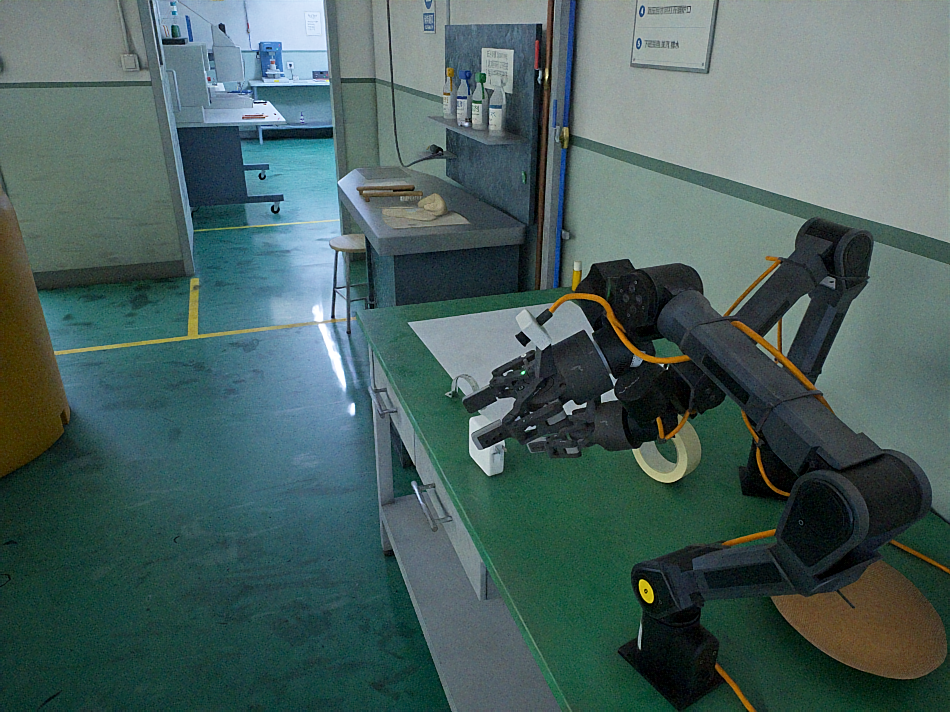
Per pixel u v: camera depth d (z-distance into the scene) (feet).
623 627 2.908
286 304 13.681
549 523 3.518
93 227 14.235
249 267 15.784
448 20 9.209
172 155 14.151
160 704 5.573
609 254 6.530
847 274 3.211
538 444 3.548
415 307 6.243
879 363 3.883
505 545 3.366
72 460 8.703
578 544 3.376
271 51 32.053
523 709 4.804
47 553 7.163
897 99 3.566
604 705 2.571
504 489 3.776
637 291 2.310
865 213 3.837
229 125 18.801
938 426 3.596
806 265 3.183
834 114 3.941
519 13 7.670
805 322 3.485
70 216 14.018
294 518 7.702
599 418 3.364
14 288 8.241
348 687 5.729
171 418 9.656
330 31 14.173
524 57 7.087
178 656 6.000
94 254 14.446
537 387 2.531
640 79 5.677
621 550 3.339
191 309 13.398
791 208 4.338
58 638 6.168
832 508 1.720
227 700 5.610
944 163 3.379
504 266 7.939
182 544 7.302
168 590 6.703
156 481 8.313
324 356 11.519
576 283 6.614
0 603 6.537
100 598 6.603
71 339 12.076
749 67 4.513
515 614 3.007
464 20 9.312
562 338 5.633
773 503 3.680
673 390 3.156
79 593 6.660
